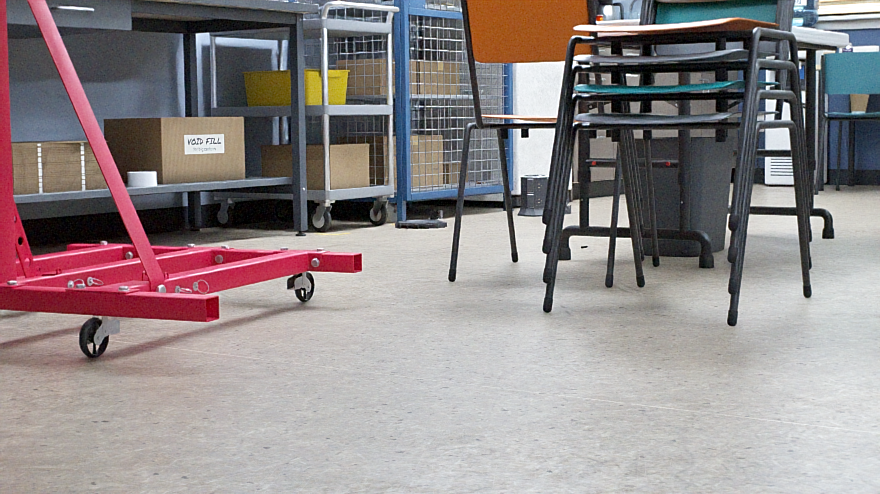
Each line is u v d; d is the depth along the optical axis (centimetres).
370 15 641.1
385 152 604.1
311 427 200.1
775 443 186.2
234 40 589.8
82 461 181.2
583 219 424.0
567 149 318.4
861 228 534.0
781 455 179.6
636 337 277.7
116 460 181.6
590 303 329.3
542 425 199.4
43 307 265.6
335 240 510.7
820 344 265.9
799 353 256.2
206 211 580.1
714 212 442.2
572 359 253.5
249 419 205.9
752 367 242.8
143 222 550.6
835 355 253.5
